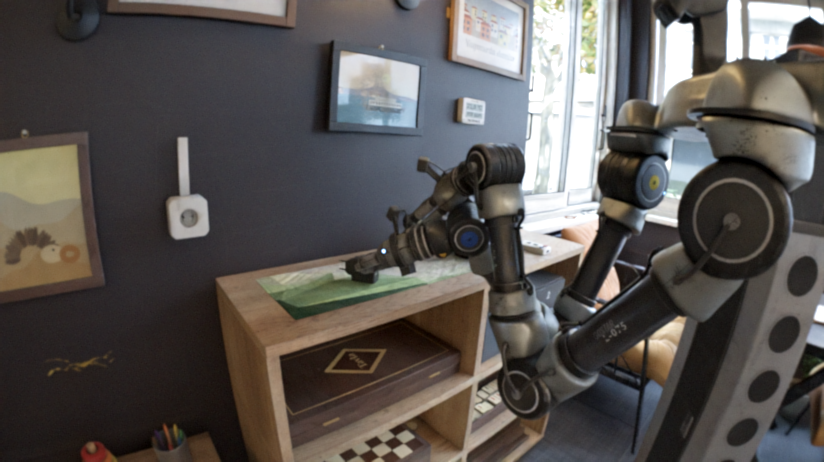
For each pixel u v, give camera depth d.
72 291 0.588
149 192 0.667
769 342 0.424
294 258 0.928
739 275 0.291
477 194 0.564
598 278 0.744
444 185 0.671
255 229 0.843
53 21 0.452
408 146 1.089
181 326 0.763
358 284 0.818
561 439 1.502
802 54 0.339
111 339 0.657
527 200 1.689
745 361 0.443
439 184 0.681
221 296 0.762
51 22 0.450
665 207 2.154
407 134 1.043
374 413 0.799
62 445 0.583
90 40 0.515
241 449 0.920
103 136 0.581
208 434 0.814
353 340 0.985
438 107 1.131
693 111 0.319
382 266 0.764
